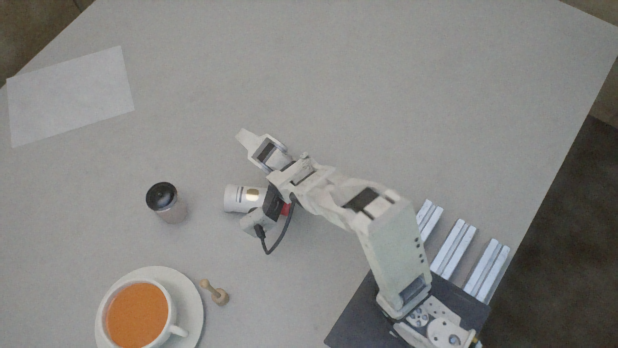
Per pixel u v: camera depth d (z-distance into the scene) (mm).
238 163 773
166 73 850
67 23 1090
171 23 897
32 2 989
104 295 694
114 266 711
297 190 557
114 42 884
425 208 698
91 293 696
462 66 832
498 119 787
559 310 1367
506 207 725
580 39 847
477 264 662
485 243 704
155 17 904
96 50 878
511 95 805
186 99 826
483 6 885
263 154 644
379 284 500
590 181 1523
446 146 771
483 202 730
